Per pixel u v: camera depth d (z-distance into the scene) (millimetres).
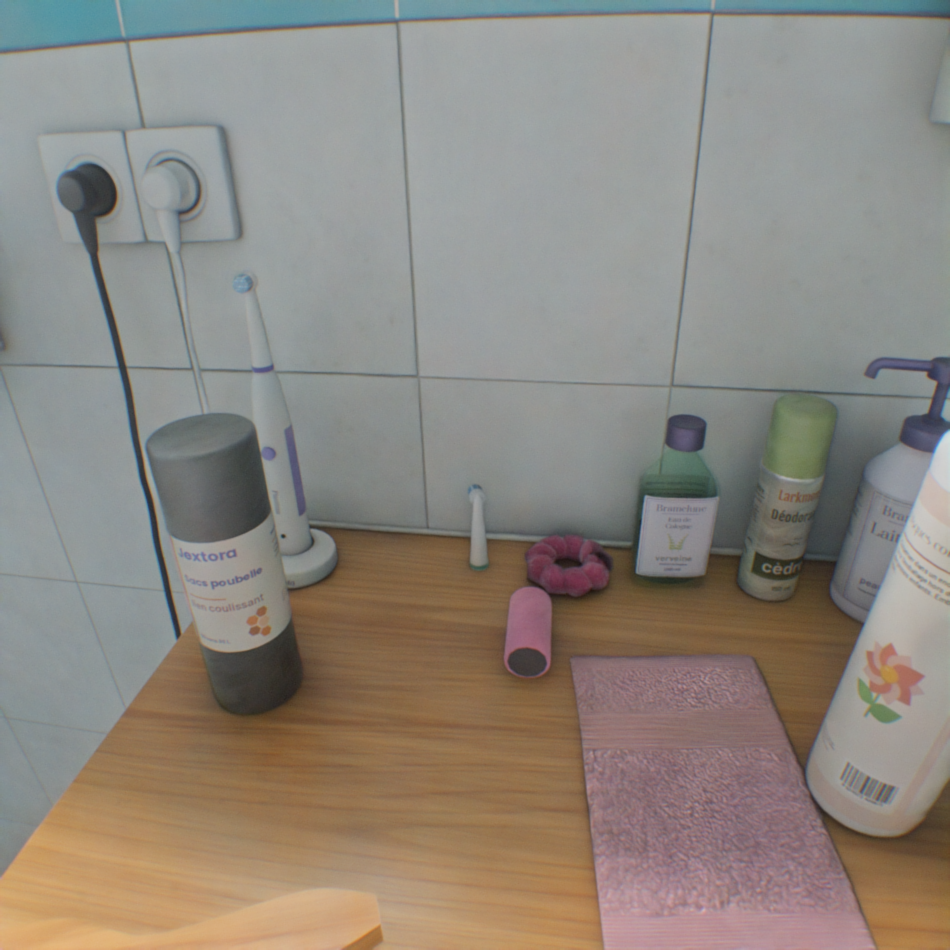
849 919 317
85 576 729
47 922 289
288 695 451
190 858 355
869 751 332
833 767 354
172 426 385
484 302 521
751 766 396
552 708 444
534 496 596
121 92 485
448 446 585
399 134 473
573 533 609
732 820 366
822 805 366
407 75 454
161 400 607
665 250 483
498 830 369
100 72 480
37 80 488
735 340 506
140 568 710
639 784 387
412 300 529
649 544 530
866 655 326
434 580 567
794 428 466
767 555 515
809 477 478
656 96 438
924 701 304
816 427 460
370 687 463
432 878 346
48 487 676
